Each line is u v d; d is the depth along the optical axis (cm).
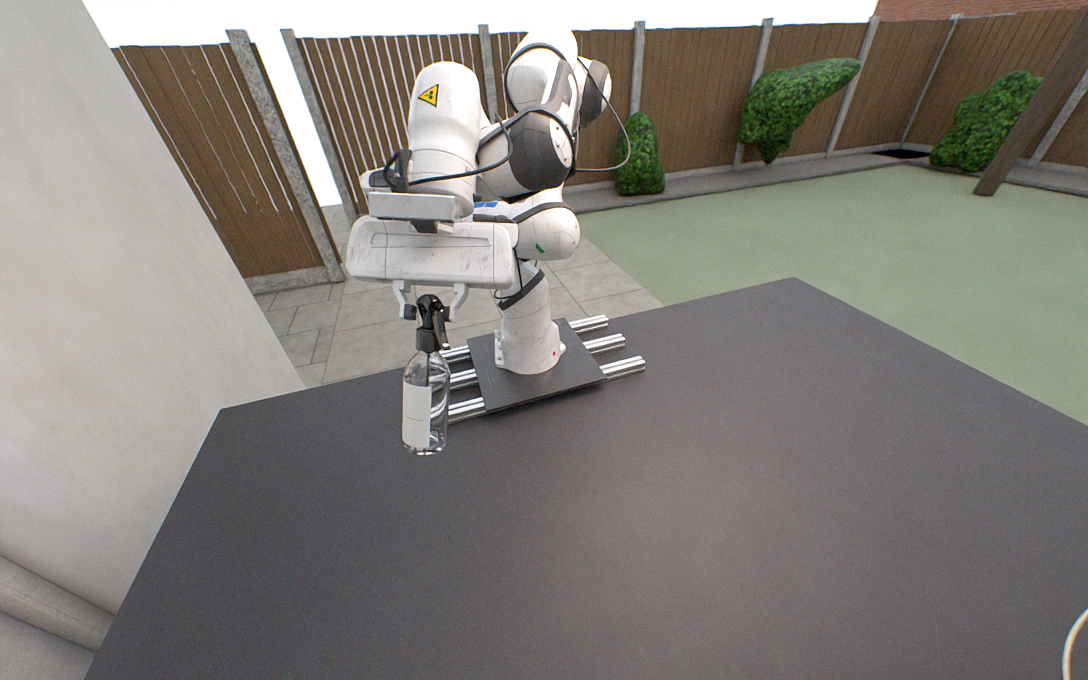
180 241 133.7
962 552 60.1
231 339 150.3
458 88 45.7
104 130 111.7
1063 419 80.2
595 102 77.5
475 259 45.5
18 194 83.7
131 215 114.3
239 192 288.3
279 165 287.2
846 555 60.4
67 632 94.2
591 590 57.9
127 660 53.2
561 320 112.2
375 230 45.9
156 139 133.8
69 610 93.6
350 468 77.5
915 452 75.2
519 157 48.2
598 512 67.8
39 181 89.0
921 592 55.9
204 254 145.8
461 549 63.6
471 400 87.6
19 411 74.4
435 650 52.7
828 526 64.2
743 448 77.6
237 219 297.1
